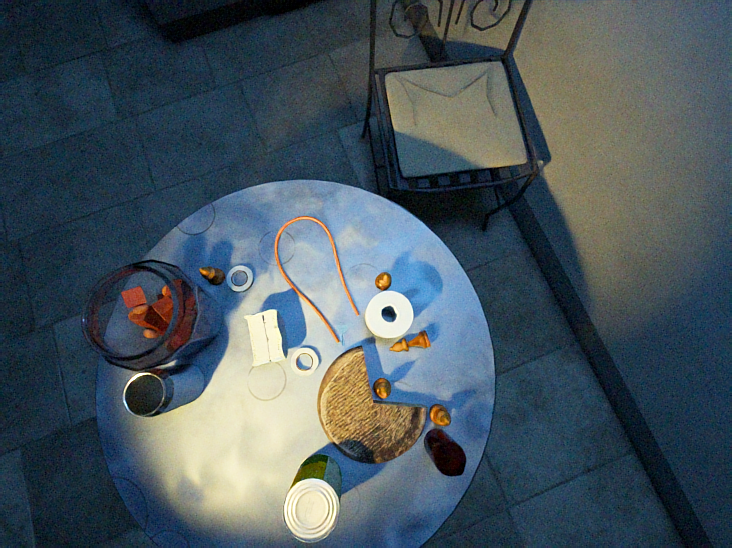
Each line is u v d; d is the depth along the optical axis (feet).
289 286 1.999
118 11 5.471
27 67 5.242
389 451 1.712
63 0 5.520
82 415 4.145
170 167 4.868
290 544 1.713
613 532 3.856
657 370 3.315
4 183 4.822
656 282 2.980
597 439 4.067
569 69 3.031
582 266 3.770
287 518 1.450
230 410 1.851
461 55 4.473
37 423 4.128
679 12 2.144
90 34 5.372
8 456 4.050
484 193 4.761
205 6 4.783
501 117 3.194
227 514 1.743
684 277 2.728
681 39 2.184
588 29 2.736
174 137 4.973
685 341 2.922
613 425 4.100
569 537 3.846
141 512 1.746
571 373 4.232
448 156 3.109
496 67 3.329
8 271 4.540
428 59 5.252
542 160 3.762
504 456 4.030
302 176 4.828
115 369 1.900
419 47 5.301
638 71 2.496
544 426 4.100
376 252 2.043
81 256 4.583
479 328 1.943
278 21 5.415
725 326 2.567
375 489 1.765
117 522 3.893
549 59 3.194
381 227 2.077
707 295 2.609
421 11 5.011
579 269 3.832
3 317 4.407
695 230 2.522
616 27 2.530
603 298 3.646
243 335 1.939
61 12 5.468
